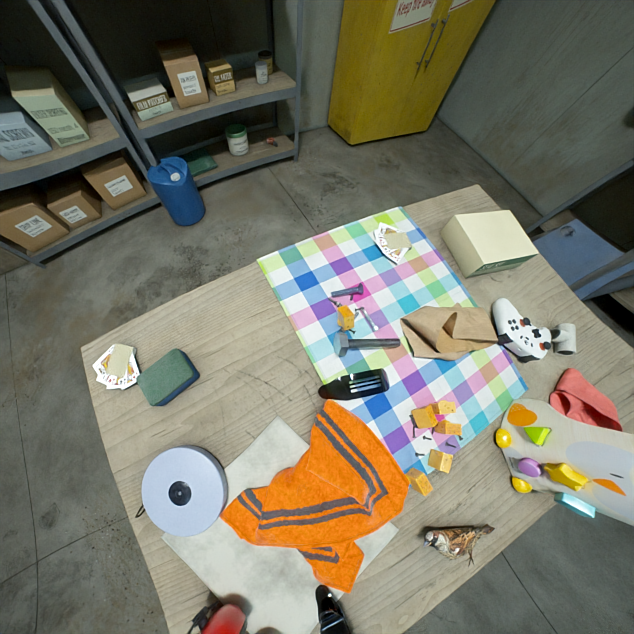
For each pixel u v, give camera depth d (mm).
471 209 502
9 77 879
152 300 1346
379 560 301
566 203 1269
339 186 1641
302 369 382
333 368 381
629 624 935
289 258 439
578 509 255
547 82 1409
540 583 950
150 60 1062
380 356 388
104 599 903
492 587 940
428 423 327
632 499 219
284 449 346
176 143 1488
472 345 373
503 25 1488
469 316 383
